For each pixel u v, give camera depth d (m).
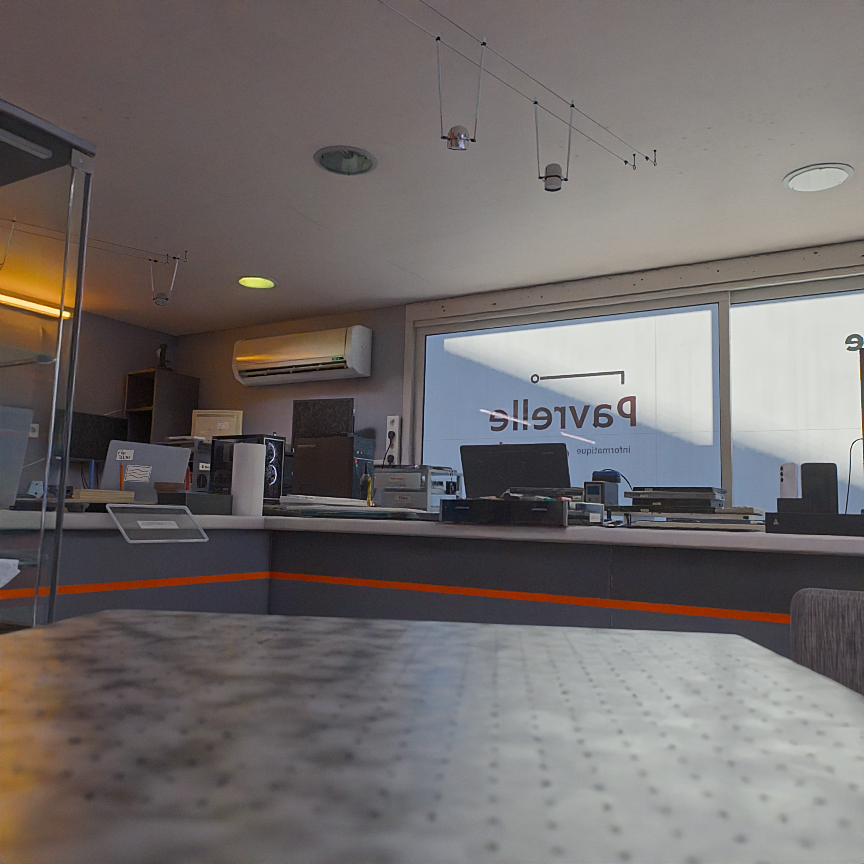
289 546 2.434
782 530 1.661
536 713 0.501
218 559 2.278
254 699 0.516
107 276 4.321
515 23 2.014
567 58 2.159
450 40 2.092
